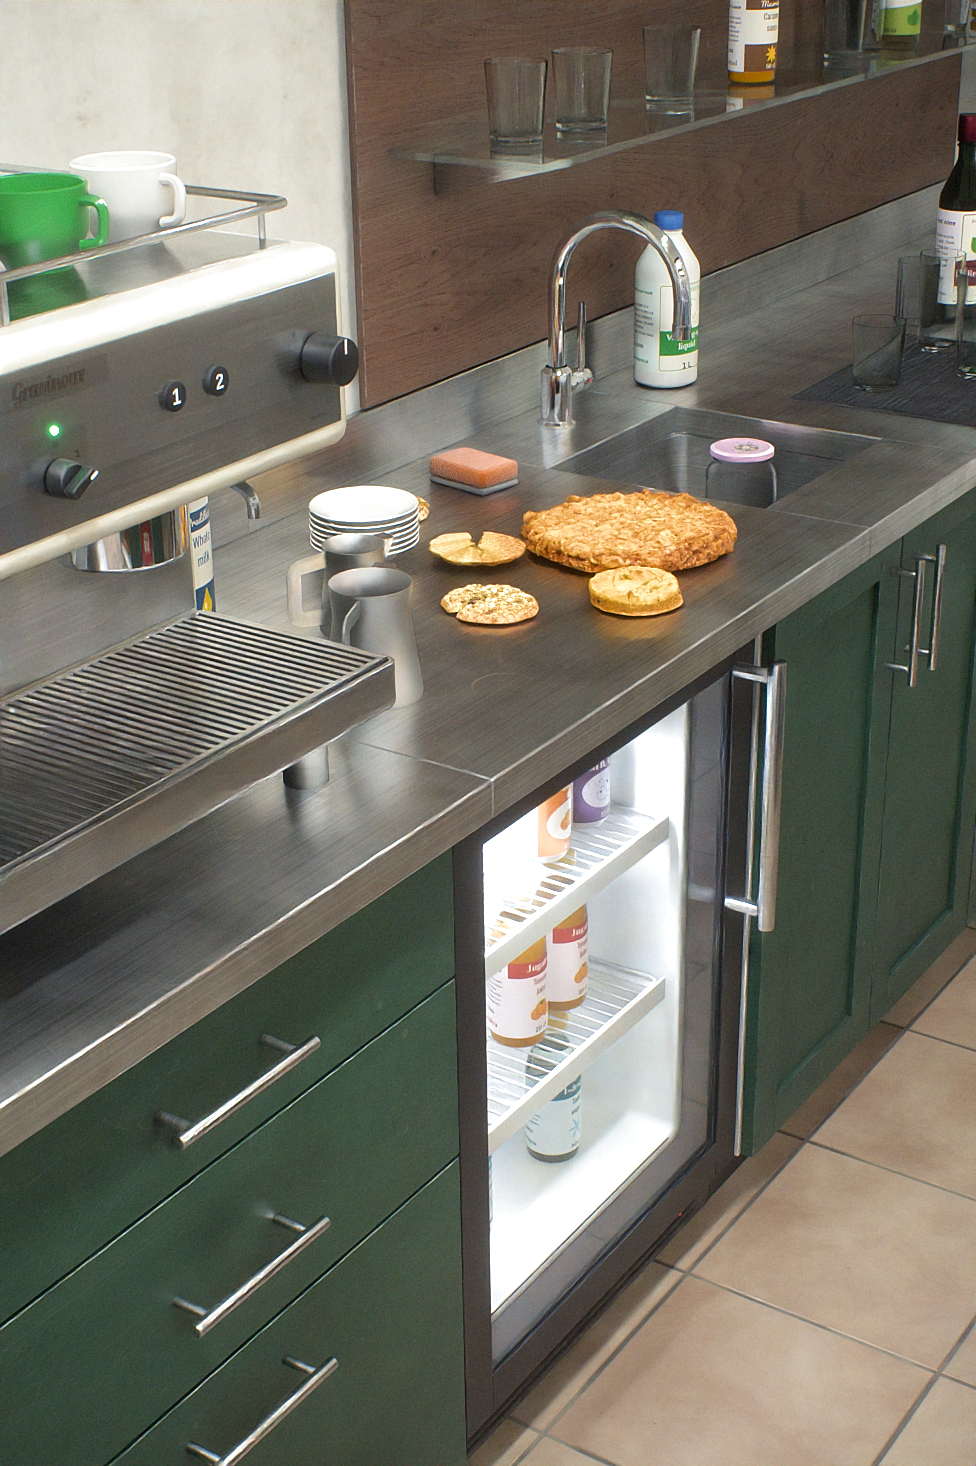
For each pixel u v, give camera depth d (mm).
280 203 1718
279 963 1694
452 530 2525
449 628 2241
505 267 2855
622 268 3111
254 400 1693
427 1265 2069
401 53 2566
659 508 2512
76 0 2146
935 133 3948
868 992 2946
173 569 1941
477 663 2153
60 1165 1570
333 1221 1906
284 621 2266
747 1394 2480
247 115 2397
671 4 3062
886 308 3496
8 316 1501
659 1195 2548
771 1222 2769
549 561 2422
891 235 3879
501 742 1980
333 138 2532
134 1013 1560
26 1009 1568
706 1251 2720
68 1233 1596
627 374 3148
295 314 1712
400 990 1915
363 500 2475
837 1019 2890
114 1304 1663
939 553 2690
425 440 2784
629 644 2193
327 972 1809
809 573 2390
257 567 2419
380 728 2012
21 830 1570
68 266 1657
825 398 3000
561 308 2840
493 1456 2396
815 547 2451
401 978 1911
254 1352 1845
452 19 2635
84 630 1860
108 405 1556
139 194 1703
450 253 2742
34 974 1613
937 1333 2571
